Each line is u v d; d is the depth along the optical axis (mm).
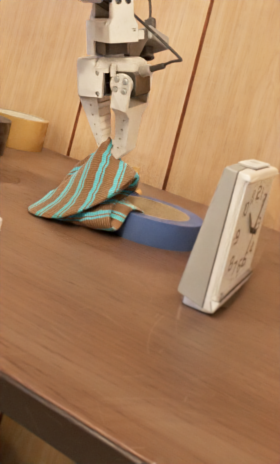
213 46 924
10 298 390
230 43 910
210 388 335
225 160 894
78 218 593
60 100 1062
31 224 567
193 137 924
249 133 879
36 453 1005
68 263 484
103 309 409
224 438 289
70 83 1055
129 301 435
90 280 458
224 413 312
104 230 609
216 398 326
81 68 622
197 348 384
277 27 875
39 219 591
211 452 275
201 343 393
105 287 451
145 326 398
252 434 298
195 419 300
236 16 910
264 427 307
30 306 386
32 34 1111
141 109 618
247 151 878
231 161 889
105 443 267
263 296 521
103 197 592
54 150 1056
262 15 889
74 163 958
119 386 314
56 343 344
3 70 1138
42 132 976
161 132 953
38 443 1006
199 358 370
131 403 300
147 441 272
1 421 1051
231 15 914
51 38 1087
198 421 298
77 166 656
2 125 847
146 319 410
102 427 274
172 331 401
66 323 374
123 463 262
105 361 337
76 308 400
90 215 590
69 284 440
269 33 880
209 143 910
